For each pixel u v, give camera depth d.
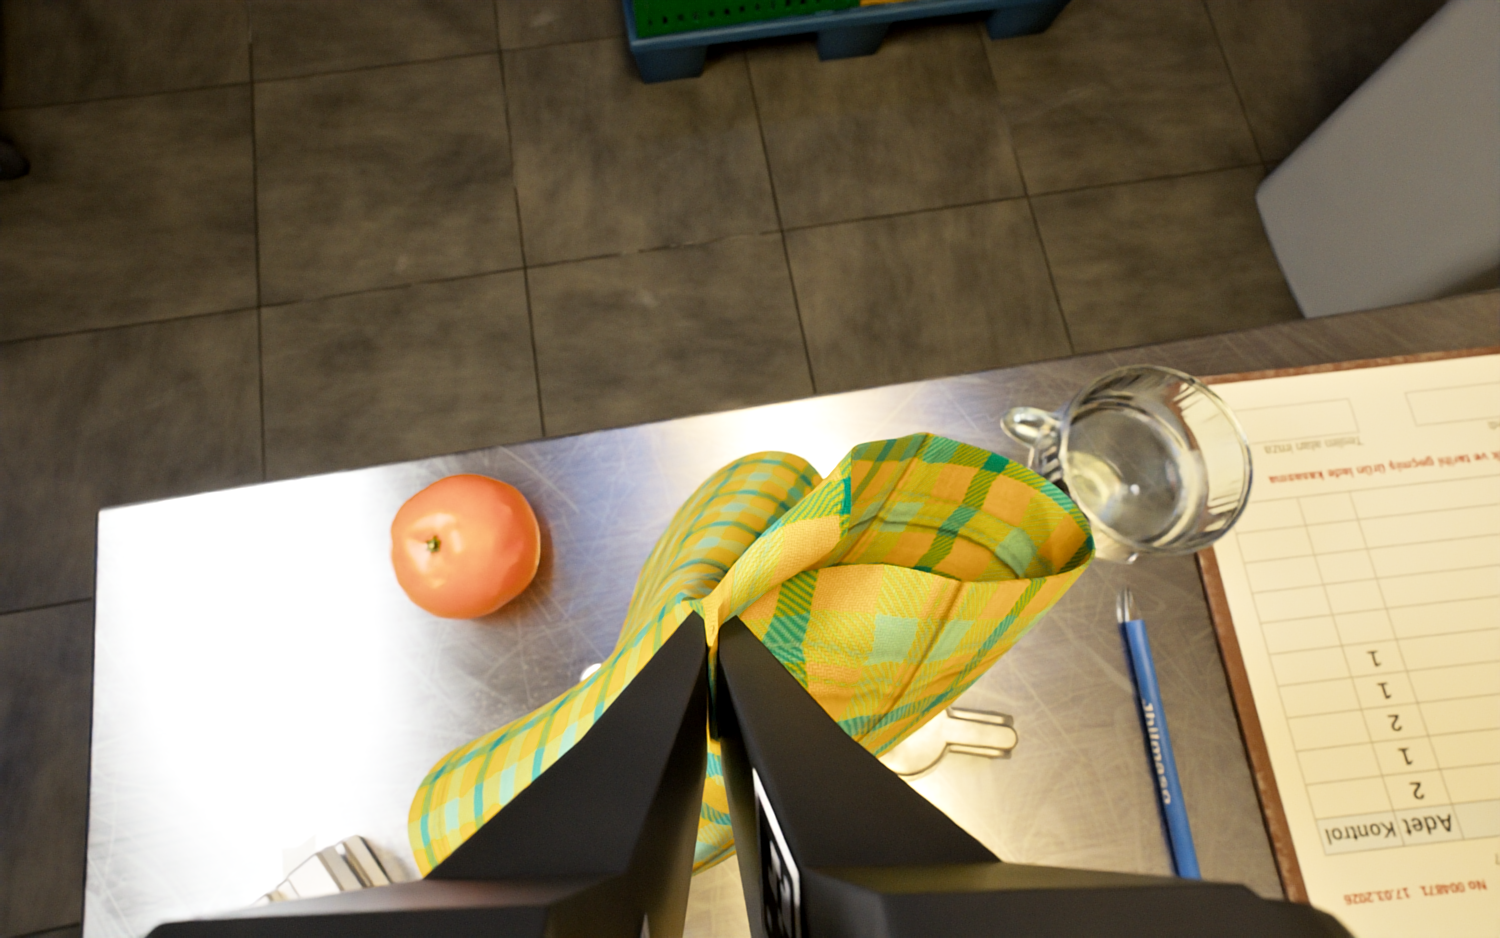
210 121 1.502
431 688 0.409
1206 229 1.501
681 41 1.433
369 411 1.373
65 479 1.331
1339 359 0.466
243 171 1.479
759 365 1.412
